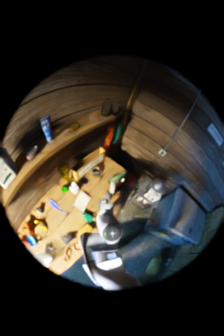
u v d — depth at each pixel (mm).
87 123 471
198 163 891
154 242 1291
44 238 413
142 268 920
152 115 934
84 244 254
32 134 287
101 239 292
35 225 441
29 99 134
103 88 459
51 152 323
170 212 944
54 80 163
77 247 475
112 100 647
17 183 197
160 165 1355
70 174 792
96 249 262
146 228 1239
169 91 576
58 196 657
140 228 1429
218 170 651
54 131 385
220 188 695
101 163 935
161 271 816
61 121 415
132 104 938
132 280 100
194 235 712
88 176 826
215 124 404
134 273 837
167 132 967
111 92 552
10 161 160
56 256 355
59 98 285
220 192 709
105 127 890
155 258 990
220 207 685
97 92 456
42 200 587
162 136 1044
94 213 666
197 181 1034
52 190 665
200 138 692
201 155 798
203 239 656
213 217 763
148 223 1269
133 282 90
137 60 296
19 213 344
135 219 1511
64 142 362
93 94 447
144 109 936
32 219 456
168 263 900
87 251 226
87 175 829
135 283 85
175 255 982
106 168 917
